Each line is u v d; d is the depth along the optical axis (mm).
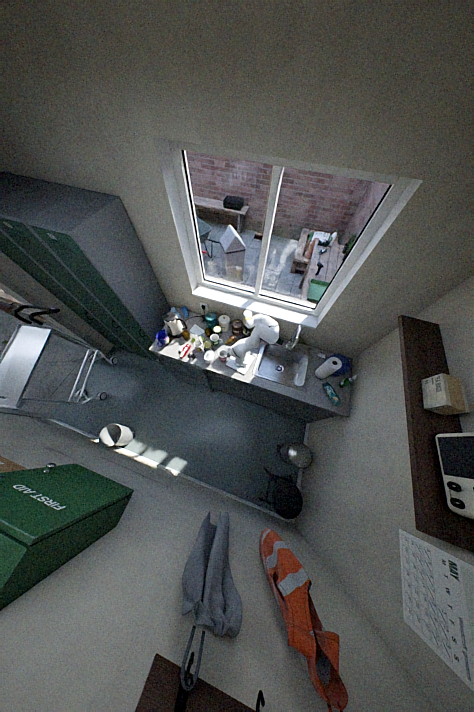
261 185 3409
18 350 1530
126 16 559
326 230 3683
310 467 1763
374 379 1259
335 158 664
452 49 450
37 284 1625
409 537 729
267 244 1129
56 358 2550
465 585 543
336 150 647
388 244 831
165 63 609
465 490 522
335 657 430
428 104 520
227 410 2273
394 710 478
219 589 536
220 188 3668
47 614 403
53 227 889
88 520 567
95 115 784
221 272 3474
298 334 1299
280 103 601
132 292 1365
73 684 323
